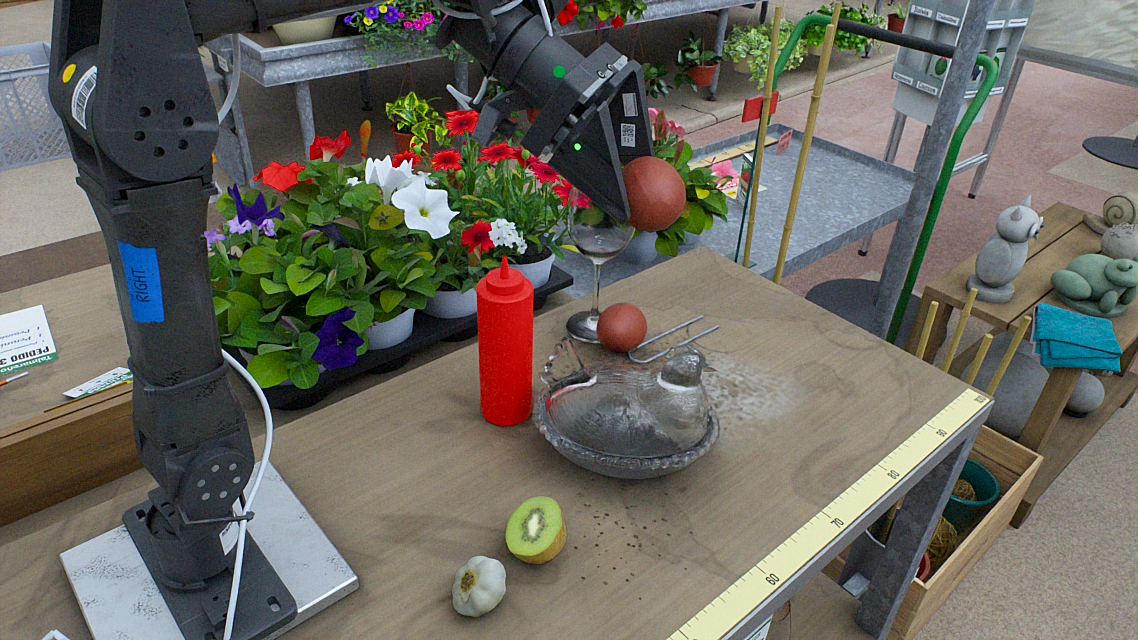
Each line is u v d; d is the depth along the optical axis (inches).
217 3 16.96
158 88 16.29
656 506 28.70
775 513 28.68
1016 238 65.54
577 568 26.23
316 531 26.19
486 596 23.64
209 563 23.37
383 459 30.08
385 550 26.49
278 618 22.95
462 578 24.47
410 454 30.37
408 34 113.31
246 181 128.59
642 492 29.26
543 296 42.47
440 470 29.73
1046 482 73.10
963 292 70.45
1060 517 74.30
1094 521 74.06
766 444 31.78
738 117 166.16
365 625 24.07
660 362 36.11
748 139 82.11
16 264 71.21
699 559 26.77
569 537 27.32
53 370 37.27
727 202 69.46
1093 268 67.60
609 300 40.39
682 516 28.36
